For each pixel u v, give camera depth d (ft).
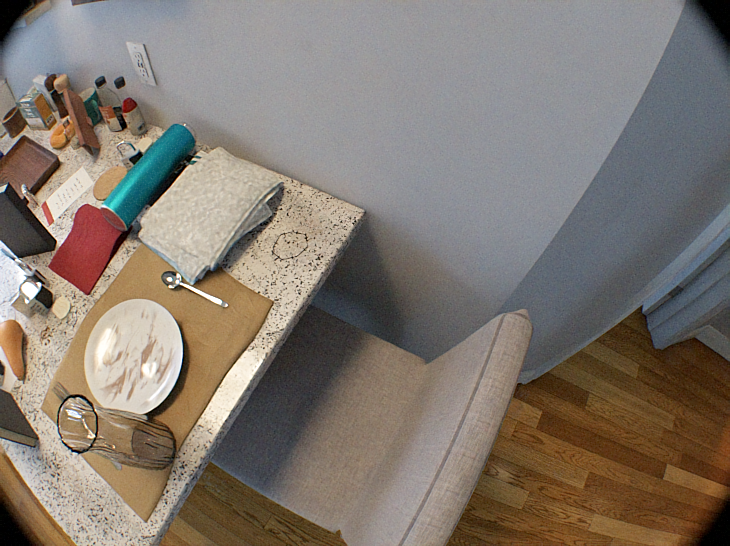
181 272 1.998
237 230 2.043
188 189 2.119
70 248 2.078
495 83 1.248
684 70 0.803
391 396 2.600
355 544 1.704
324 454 2.390
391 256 2.580
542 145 1.354
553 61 1.048
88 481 1.419
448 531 1.283
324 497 2.239
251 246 2.146
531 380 4.624
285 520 3.869
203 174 2.178
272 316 1.950
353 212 2.281
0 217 1.636
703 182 1.336
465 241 2.078
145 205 2.133
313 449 2.404
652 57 0.806
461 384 1.788
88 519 1.307
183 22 1.633
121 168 2.425
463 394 1.670
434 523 1.289
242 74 1.821
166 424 1.630
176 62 1.947
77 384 1.669
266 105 1.951
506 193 1.657
